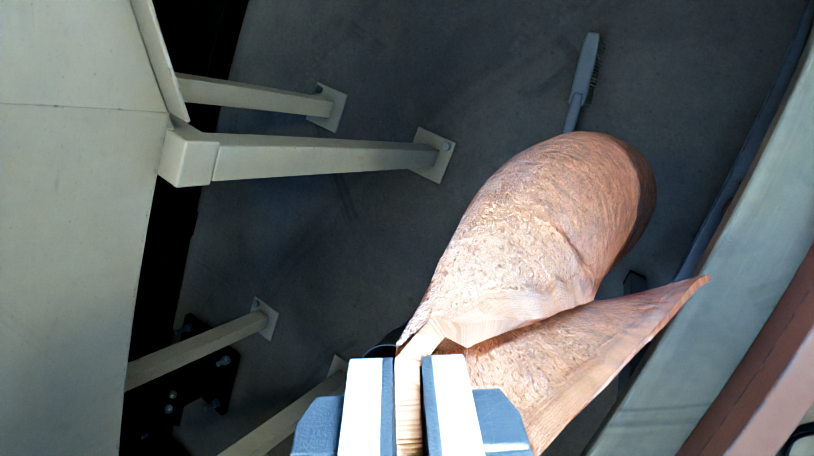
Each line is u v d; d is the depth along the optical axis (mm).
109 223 496
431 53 1171
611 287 1036
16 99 356
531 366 120
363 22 1250
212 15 1376
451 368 65
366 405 58
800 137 231
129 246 535
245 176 606
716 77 897
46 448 526
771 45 843
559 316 172
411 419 65
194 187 1571
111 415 617
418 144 1138
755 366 233
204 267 1648
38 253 432
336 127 1315
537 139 1076
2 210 382
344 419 56
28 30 341
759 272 247
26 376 467
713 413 254
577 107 965
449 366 65
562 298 127
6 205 384
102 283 520
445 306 89
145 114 480
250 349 1585
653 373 279
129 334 590
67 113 403
